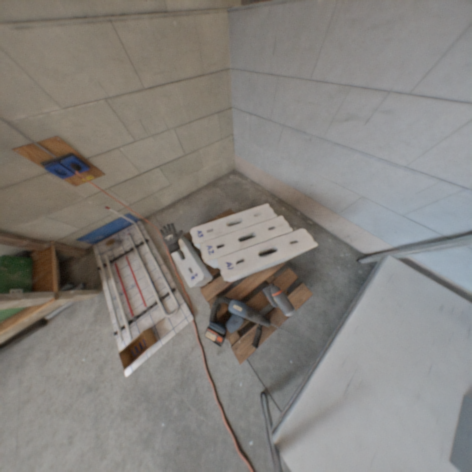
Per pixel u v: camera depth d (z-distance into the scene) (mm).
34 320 685
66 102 549
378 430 417
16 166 584
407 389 458
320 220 1041
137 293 856
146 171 943
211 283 783
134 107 681
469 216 482
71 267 1010
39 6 404
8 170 579
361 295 628
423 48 363
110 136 702
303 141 761
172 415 597
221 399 614
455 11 311
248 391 622
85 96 567
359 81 479
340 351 518
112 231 1107
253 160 1200
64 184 723
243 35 659
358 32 421
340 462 391
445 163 450
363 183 667
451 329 534
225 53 754
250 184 1401
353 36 432
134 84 627
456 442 394
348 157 646
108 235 1110
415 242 656
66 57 484
